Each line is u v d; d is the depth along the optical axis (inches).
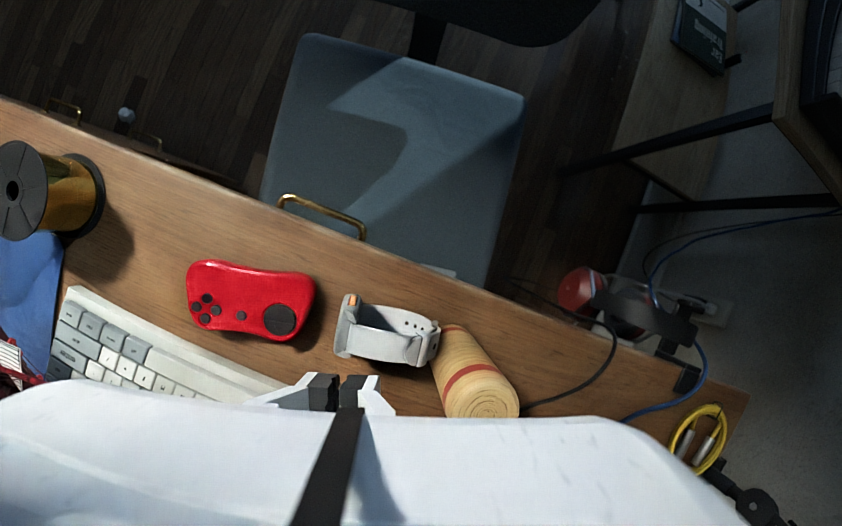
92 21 32.50
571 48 39.88
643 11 40.54
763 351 21.64
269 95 36.42
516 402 6.75
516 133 21.58
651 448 2.39
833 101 11.17
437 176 21.16
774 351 20.64
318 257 10.22
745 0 28.82
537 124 40.32
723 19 29.61
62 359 8.50
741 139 29.89
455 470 2.46
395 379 10.88
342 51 19.72
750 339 23.23
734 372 23.60
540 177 41.02
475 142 21.22
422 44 21.99
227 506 1.97
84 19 32.28
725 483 11.59
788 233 22.33
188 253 9.74
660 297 35.21
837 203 16.77
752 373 21.91
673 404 11.83
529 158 40.62
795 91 13.13
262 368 10.35
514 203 40.95
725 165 31.45
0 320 8.88
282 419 3.14
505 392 6.68
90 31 32.63
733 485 11.32
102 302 9.23
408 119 20.60
